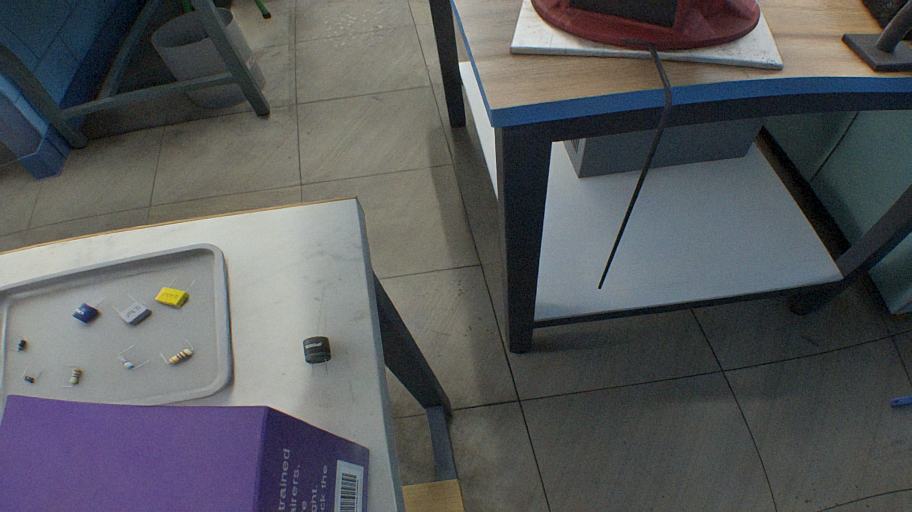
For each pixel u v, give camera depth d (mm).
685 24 459
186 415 201
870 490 961
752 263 1036
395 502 321
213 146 1655
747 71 458
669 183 1161
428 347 1228
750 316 1217
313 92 1766
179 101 1798
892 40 443
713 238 1074
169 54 1528
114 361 383
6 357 389
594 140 1068
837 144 1152
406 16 1981
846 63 463
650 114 495
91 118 1800
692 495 1012
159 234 451
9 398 207
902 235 847
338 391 363
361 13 2017
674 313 1234
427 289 1315
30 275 438
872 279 1136
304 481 227
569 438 1095
